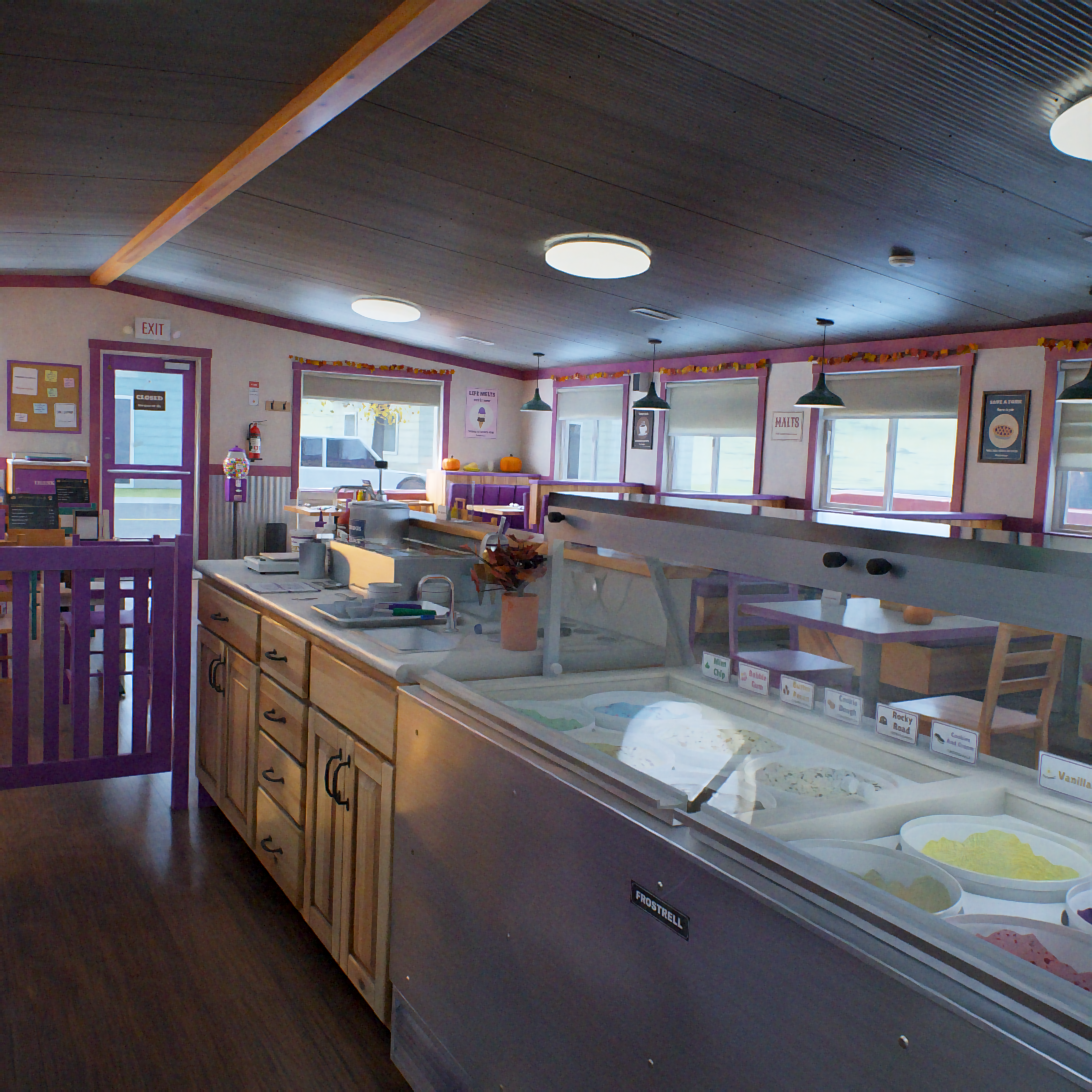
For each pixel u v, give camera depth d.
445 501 11.547
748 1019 1.264
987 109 3.695
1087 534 6.481
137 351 10.350
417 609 2.764
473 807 1.897
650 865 1.433
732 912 1.288
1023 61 3.329
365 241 7.047
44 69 4.021
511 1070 1.779
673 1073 1.392
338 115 4.702
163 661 3.868
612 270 6.373
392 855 2.276
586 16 3.446
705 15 3.324
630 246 6.113
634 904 1.465
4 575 4.809
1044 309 6.261
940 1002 1.018
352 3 3.494
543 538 3.162
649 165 4.750
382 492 3.727
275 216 6.722
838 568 1.586
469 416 12.144
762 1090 1.244
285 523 11.233
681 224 5.591
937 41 3.279
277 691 2.988
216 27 3.661
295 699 2.853
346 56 3.973
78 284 10.047
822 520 1.672
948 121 3.835
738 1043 1.280
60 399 10.070
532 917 1.714
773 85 3.754
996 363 6.951
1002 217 4.768
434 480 11.761
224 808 3.530
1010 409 6.859
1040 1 2.974
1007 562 1.339
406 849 2.164
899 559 1.487
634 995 1.468
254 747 3.213
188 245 8.039
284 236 7.263
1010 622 1.336
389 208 6.140
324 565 3.522
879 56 3.428
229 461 10.580
